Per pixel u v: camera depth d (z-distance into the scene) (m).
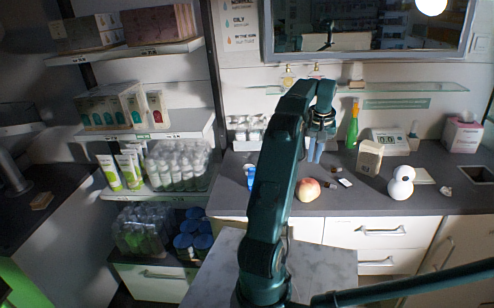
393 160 1.050
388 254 0.923
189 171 1.131
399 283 0.362
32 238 0.983
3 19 1.065
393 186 0.815
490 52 0.952
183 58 1.085
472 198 0.816
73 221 1.213
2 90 1.264
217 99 1.124
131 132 1.006
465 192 0.845
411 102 1.098
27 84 1.235
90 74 1.128
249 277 0.449
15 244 0.904
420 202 0.825
